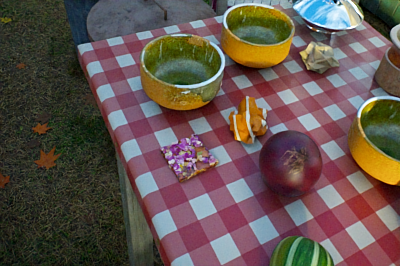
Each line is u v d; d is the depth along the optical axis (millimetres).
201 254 457
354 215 521
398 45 651
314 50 713
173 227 476
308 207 520
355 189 550
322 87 695
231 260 457
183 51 653
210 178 532
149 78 555
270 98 657
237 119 577
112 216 1415
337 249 484
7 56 1915
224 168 546
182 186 517
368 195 546
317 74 718
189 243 465
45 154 1555
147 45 598
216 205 504
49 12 2203
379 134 612
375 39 825
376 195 548
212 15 1314
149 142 561
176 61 658
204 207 500
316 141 603
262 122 569
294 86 687
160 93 559
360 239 497
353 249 487
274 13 724
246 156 566
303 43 781
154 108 608
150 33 739
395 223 520
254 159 564
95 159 1573
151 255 1171
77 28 1697
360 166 551
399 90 695
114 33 1165
